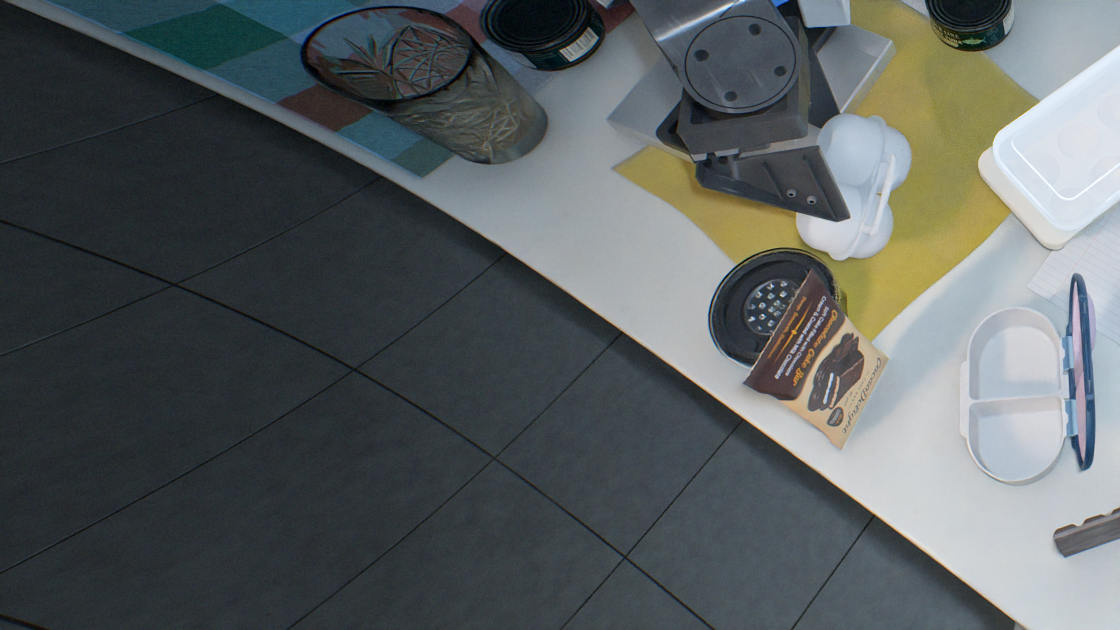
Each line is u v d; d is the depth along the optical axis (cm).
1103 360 63.9
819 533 145.7
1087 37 78.4
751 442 153.1
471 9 80.3
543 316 165.4
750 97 42.5
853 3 80.6
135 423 159.3
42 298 169.5
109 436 158.6
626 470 151.6
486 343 163.2
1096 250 68.1
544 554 145.8
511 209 71.1
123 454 157.2
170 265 171.9
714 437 153.8
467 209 71.2
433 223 175.2
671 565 144.2
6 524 153.8
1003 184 65.4
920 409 62.5
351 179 180.0
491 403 157.9
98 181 179.6
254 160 181.9
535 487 151.0
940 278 67.3
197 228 175.2
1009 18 77.1
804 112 51.1
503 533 147.7
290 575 147.2
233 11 79.1
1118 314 65.5
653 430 154.7
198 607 146.5
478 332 164.3
